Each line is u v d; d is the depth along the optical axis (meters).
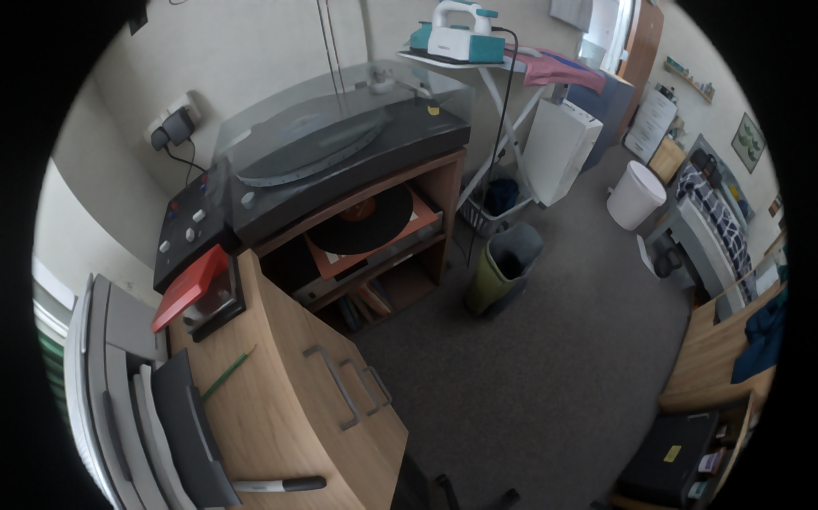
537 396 0.806
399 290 0.983
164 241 0.275
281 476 0.160
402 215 0.573
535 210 1.258
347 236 0.551
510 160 1.264
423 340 0.951
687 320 0.827
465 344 0.935
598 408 0.731
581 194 1.335
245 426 0.184
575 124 0.788
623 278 1.025
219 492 0.098
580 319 0.944
